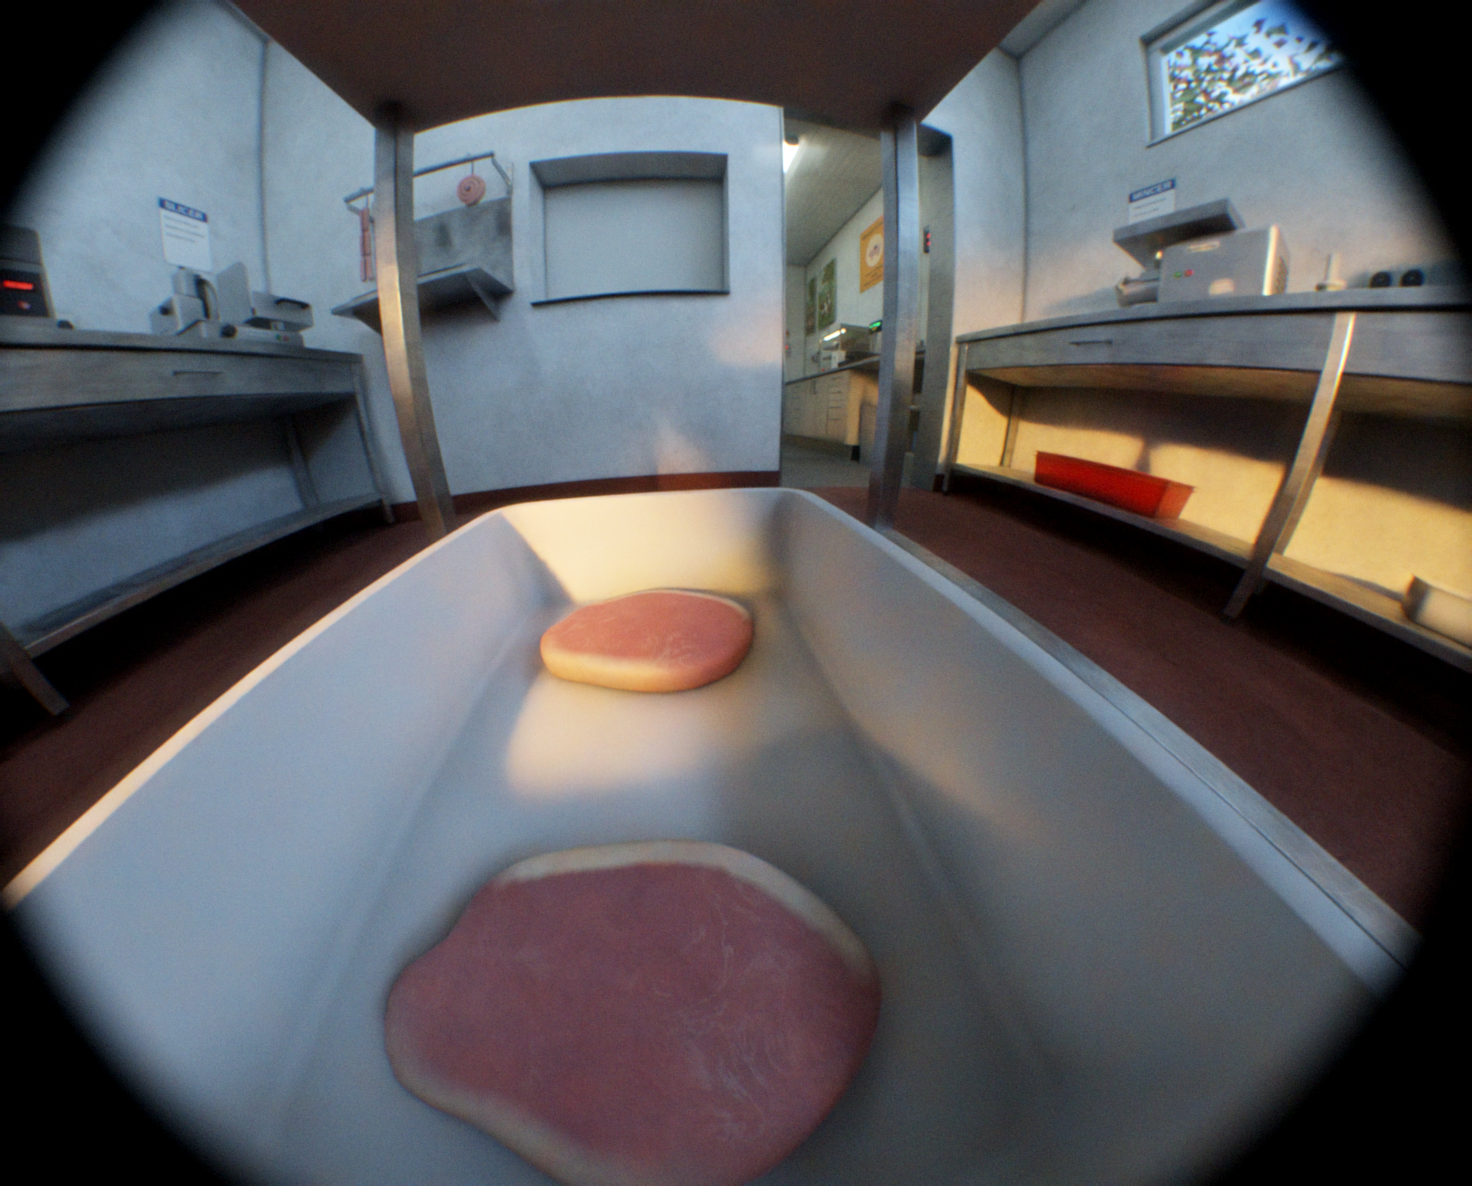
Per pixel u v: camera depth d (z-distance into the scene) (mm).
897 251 321
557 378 1274
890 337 383
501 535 257
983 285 1259
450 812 114
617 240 1187
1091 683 173
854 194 2283
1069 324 766
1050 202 905
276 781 57
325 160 534
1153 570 754
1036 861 60
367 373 1059
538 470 1434
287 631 497
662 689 195
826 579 229
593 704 189
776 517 303
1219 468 595
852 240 2813
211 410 482
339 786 80
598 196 1070
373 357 1037
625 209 1121
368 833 83
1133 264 686
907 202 288
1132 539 989
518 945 61
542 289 1195
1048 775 66
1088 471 896
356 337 972
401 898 74
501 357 1186
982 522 1218
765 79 213
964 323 1351
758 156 936
